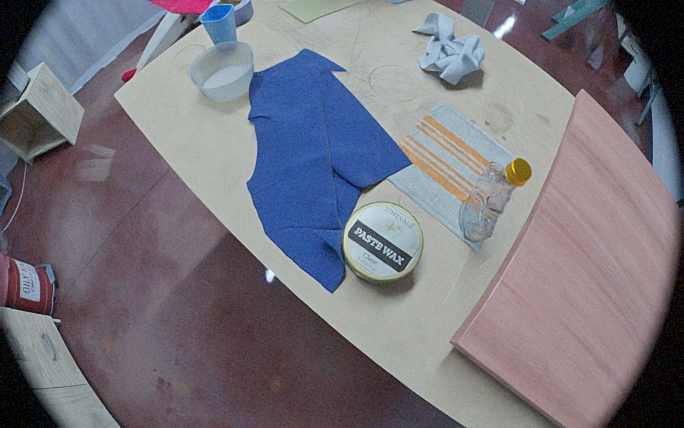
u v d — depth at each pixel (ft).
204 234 4.215
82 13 7.229
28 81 3.227
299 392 3.481
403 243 1.311
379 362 1.287
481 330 1.077
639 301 1.047
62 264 3.992
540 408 0.928
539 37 5.984
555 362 0.997
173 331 3.722
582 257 1.161
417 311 1.366
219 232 4.225
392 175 1.598
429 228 1.505
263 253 1.467
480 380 1.230
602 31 6.759
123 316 3.755
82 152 4.791
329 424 3.318
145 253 4.106
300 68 1.849
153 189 4.469
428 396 1.218
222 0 2.026
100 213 4.331
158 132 1.727
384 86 1.817
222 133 1.706
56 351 2.913
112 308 3.787
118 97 1.865
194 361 3.586
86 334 3.598
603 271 1.129
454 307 1.367
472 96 1.806
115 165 4.649
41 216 4.313
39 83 3.494
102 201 4.408
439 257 1.453
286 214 1.526
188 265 4.056
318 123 1.655
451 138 1.679
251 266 4.062
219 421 3.287
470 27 2.088
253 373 3.561
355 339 1.327
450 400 1.204
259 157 1.639
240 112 1.756
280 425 3.304
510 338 1.056
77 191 4.488
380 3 2.164
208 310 3.845
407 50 1.944
